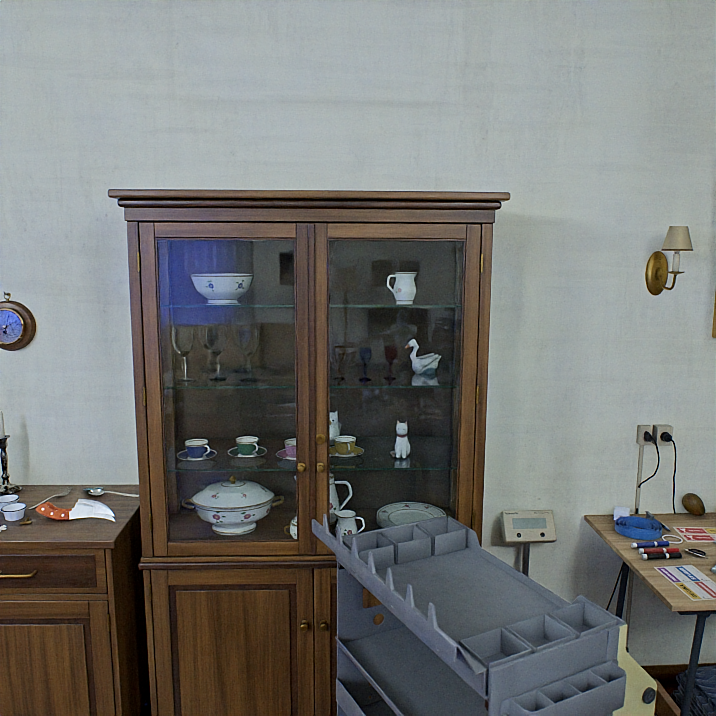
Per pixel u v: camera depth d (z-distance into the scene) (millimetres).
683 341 2582
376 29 2359
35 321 2466
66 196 2403
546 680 1287
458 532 1834
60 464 2554
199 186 2417
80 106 2357
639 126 2449
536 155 2450
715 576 2138
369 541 1813
